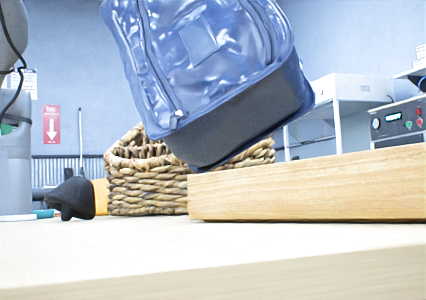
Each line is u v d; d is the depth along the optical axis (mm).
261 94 634
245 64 628
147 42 726
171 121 637
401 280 197
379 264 194
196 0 712
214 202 499
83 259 203
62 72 4499
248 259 174
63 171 4378
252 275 173
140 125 1202
